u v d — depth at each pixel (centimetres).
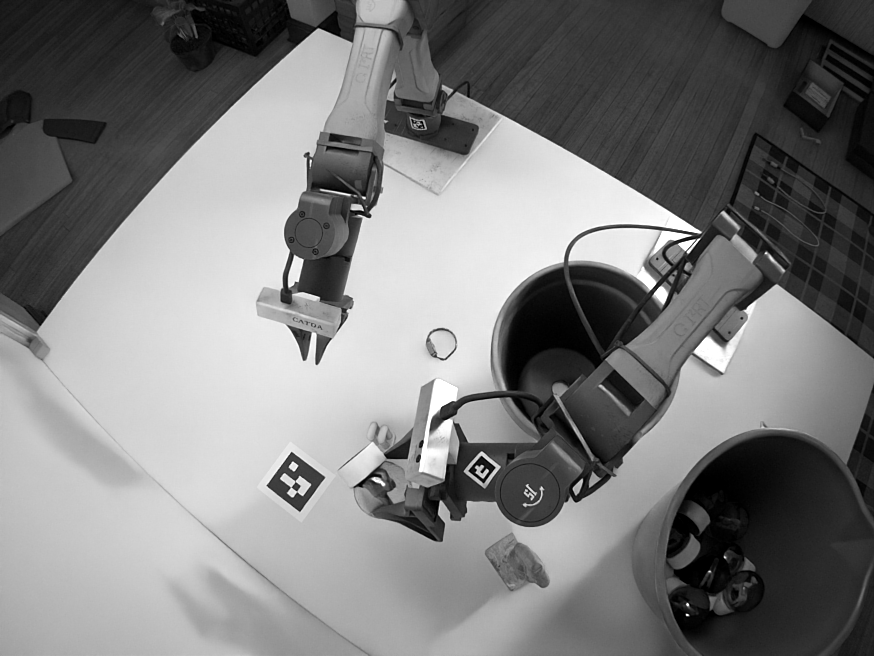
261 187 106.6
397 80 89.3
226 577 69.7
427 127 104.8
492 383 93.0
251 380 93.7
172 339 96.4
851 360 92.7
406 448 62.6
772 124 201.9
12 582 31.6
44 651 28.0
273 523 85.7
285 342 95.9
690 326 51.8
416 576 82.8
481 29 217.6
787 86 210.1
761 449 66.8
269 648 56.2
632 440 50.8
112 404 92.3
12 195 194.4
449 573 82.9
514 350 85.3
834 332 94.7
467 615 80.6
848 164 196.1
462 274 99.6
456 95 112.3
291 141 110.2
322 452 89.6
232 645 50.3
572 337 91.2
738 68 212.5
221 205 105.4
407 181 106.3
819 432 88.3
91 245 186.9
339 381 93.5
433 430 49.0
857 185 192.5
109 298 99.3
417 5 64.4
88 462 68.7
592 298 82.3
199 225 104.1
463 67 209.9
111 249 102.9
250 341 96.0
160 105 208.3
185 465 88.8
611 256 100.5
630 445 50.7
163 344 96.1
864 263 179.7
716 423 89.8
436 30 201.5
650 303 75.6
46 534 41.7
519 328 83.1
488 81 207.3
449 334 96.0
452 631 79.8
